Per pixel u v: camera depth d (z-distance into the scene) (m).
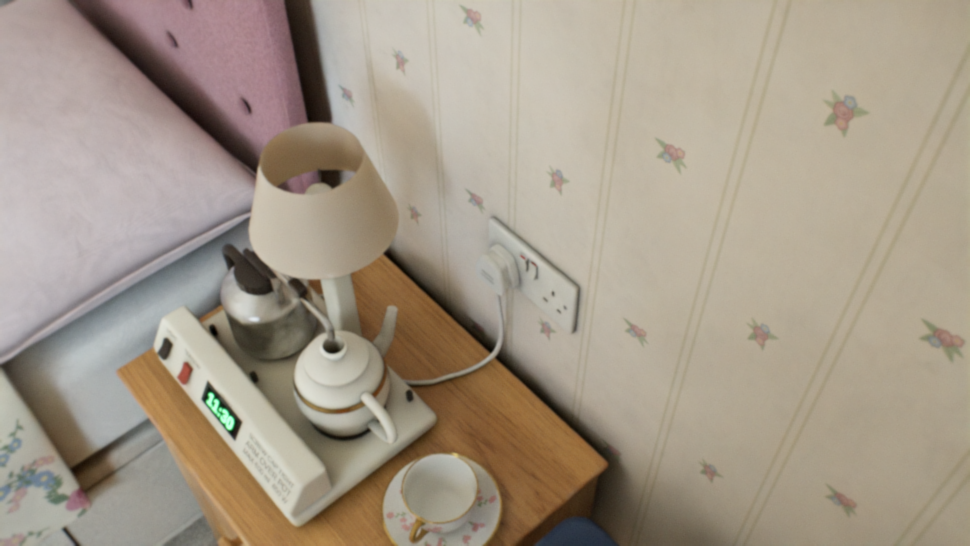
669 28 0.738
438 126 1.115
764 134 0.719
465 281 1.291
